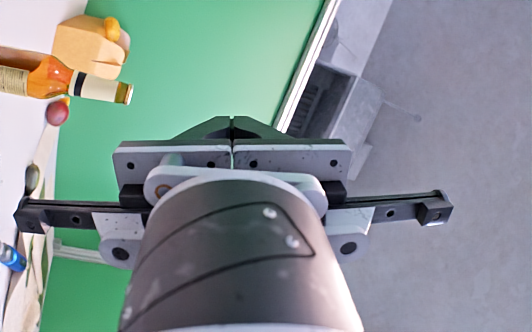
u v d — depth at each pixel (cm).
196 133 14.2
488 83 158.6
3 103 36.9
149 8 83.1
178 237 5.9
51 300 85.4
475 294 151.1
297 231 6.4
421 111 198.1
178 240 5.8
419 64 200.2
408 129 205.7
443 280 170.9
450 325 159.4
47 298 85.1
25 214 8.8
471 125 168.0
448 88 181.9
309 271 5.4
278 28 101.7
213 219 6.1
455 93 177.7
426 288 179.4
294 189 8.3
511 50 144.2
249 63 104.3
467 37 169.4
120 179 10.1
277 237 5.9
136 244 8.3
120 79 90.1
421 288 182.4
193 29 91.7
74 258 108.5
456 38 176.1
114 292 104.7
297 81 109.9
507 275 136.9
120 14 80.4
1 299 40.7
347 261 9.6
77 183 99.7
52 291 89.1
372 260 217.6
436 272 176.0
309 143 10.9
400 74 213.0
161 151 9.8
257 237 5.7
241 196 6.9
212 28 93.8
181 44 92.6
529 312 119.1
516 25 139.5
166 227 6.4
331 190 10.5
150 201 8.6
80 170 98.1
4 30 29.5
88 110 90.2
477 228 158.5
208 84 102.5
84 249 112.4
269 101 114.1
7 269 46.1
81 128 91.8
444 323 163.1
